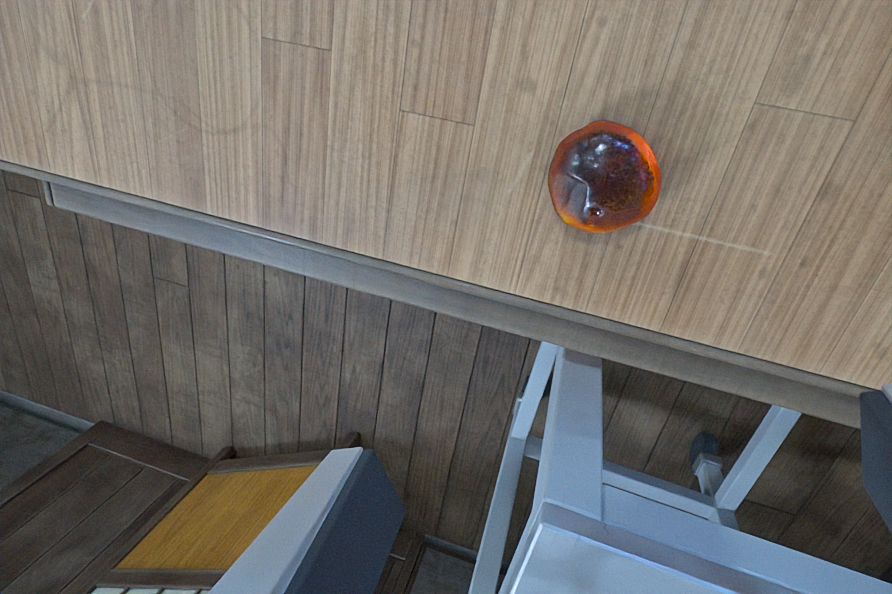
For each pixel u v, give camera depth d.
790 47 0.167
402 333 1.093
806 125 0.174
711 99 0.179
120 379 1.410
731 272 0.201
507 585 0.297
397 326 1.089
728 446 0.996
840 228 0.184
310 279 1.099
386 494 0.077
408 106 0.208
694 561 0.235
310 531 0.064
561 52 0.185
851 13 0.159
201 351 1.280
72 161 0.266
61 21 0.234
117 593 0.983
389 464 1.266
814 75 0.168
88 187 0.270
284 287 1.127
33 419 1.558
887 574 1.004
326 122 0.220
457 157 0.211
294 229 0.247
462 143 0.208
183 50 0.224
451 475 1.225
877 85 0.165
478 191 0.215
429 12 0.191
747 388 0.248
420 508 1.302
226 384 1.305
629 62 0.181
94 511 1.255
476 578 0.631
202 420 1.389
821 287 0.194
